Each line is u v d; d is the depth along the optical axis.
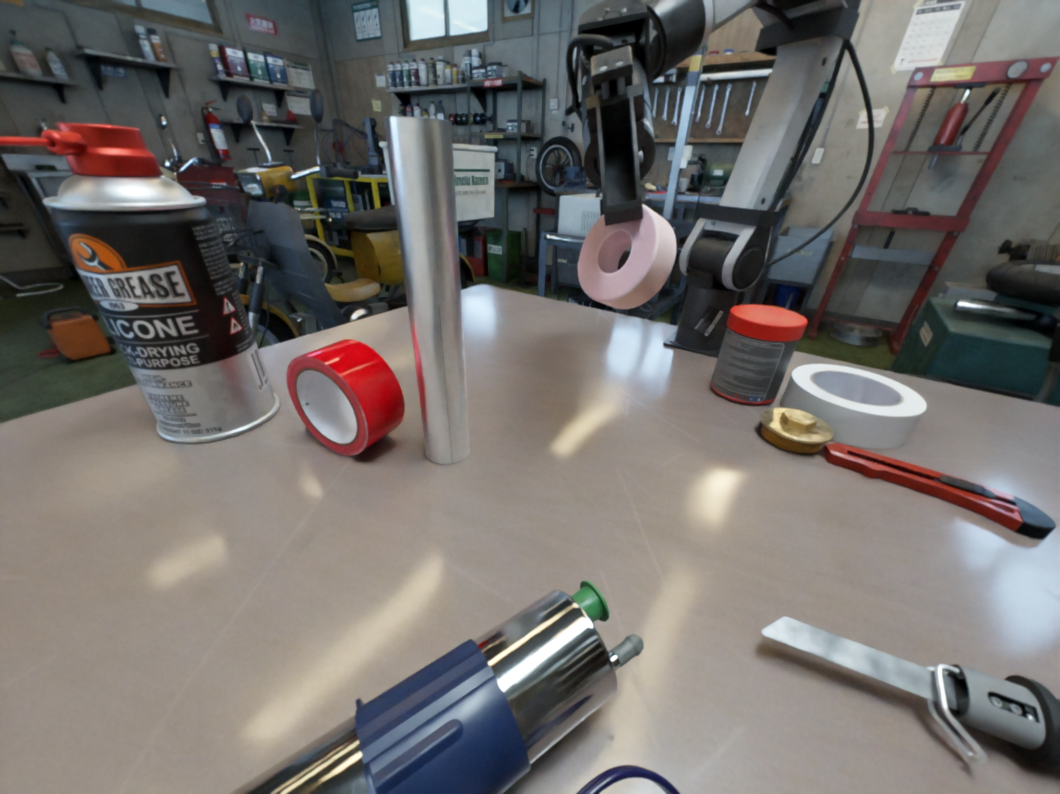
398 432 0.404
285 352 0.559
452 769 0.141
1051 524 0.308
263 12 4.183
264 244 1.652
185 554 0.275
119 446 0.372
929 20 2.348
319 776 0.137
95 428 0.395
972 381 1.430
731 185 0.530
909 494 0.348
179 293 0.324
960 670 0.201
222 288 0.351
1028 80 2.145
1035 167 2.358
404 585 0.259
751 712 0.205
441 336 0.303
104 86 3.483
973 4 2.249
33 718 0.195
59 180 3.123
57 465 0.348
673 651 0.229
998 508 0.322
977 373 1.415
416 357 0.318
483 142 4.145
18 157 3.204
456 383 0.329
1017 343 1.335
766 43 0.477
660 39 0.372
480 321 0.692
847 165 2.766
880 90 2.552
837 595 0.263
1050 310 1.339
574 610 0.182
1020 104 2.134
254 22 4.146
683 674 0.219
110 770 0.179
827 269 3.051
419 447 0.384
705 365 0.564
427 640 0.230
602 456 0.380
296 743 0.189
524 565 0.275
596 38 0.280
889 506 0.335
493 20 3.615
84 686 0.207
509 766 0.150
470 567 0.272
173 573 0.262
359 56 4.537
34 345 2.417
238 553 0.277
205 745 0.187
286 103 4.576
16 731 0.191
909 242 2.757
